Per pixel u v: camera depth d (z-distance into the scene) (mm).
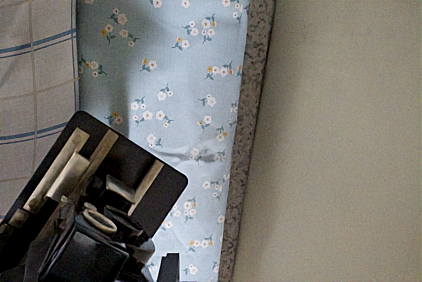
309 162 279
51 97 257
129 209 239
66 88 259
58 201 232
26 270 177
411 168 196
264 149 344
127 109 275
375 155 220
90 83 265
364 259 222
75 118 230
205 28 278
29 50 250
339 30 259
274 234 317
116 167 242
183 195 298
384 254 209
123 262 149
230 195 366
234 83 291
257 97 355
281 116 321
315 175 271
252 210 357
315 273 263
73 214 155
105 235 154
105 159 239
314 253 266
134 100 275
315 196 269
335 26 263
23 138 259
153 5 266
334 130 256
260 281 333
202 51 280
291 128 305
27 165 264
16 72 250
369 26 232
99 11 257
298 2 309
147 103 277
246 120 356
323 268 255
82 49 259
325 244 255
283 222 306
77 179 233
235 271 381
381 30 223
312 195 273
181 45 276
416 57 199
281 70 326
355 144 236
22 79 252
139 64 271
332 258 248
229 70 288
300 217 284
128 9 262
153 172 246
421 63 196
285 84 319
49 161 230
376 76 224
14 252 233
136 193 245
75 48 256
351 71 244
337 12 262
